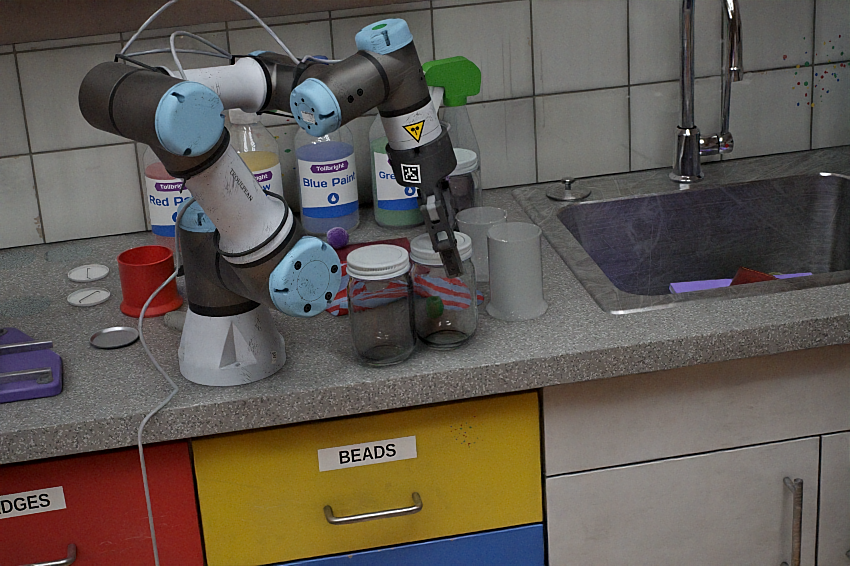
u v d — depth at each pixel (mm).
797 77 2525
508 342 1966
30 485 1892
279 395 1873
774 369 2037
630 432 2030
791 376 2046
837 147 2583
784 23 2487
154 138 1634
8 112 2306
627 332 1972
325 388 1881
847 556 2160
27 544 1919
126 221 2399
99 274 2258
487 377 1917
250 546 1978
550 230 2302
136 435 1856
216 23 2318
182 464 1920
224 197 1702
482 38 2403
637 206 2426
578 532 2069
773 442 2081
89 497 1912
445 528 2023
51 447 1841
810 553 2153
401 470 1980
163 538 1951
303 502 1970
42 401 1891
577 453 2026
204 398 1873
